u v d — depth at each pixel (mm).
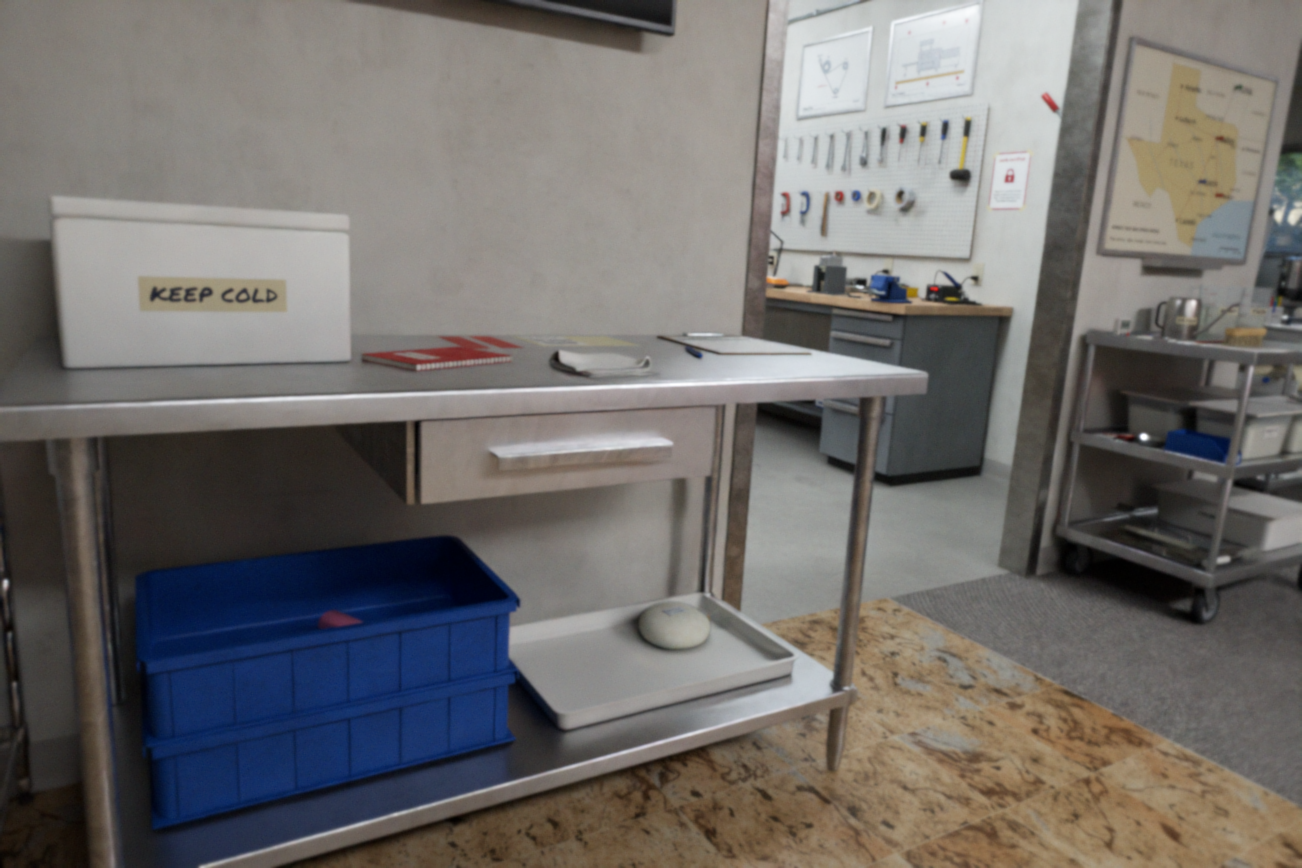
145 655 1282
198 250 1298
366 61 1755
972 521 3851
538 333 2059
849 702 1884
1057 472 3180
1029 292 4377
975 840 1725
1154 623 2842
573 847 1641
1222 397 3129
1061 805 1853
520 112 1931
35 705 1694
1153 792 1917
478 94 1878
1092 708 2269
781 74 2235
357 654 1433
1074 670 2478
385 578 1803
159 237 1268
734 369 1628
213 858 1279
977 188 4580
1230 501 3186
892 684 2338
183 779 1336
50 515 1643
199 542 1782
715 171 2209
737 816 1758
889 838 1717
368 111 1776
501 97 1904
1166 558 2928
